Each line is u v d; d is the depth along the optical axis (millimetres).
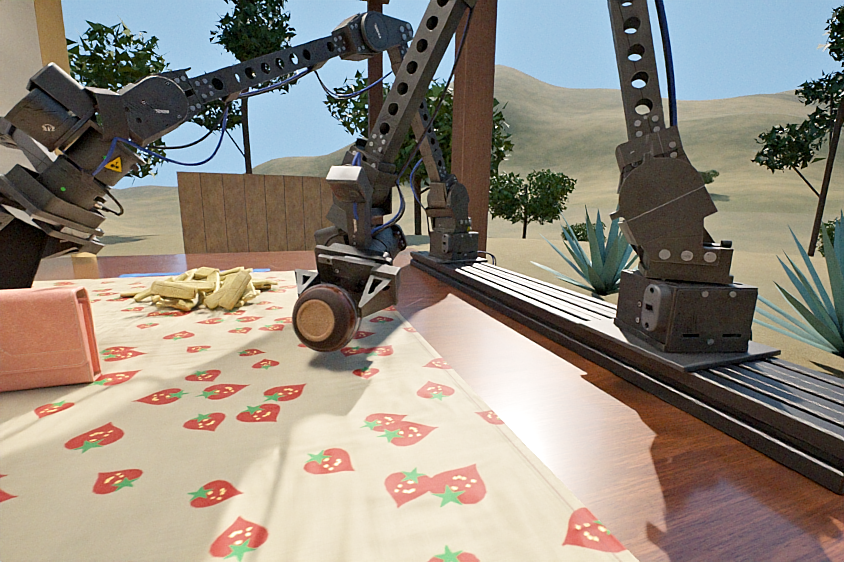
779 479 265
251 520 226
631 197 384
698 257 369
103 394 368
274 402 360
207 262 1164
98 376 401
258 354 472
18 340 353
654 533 221
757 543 213
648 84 382
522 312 617
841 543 212
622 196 387
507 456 288
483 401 368
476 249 990
